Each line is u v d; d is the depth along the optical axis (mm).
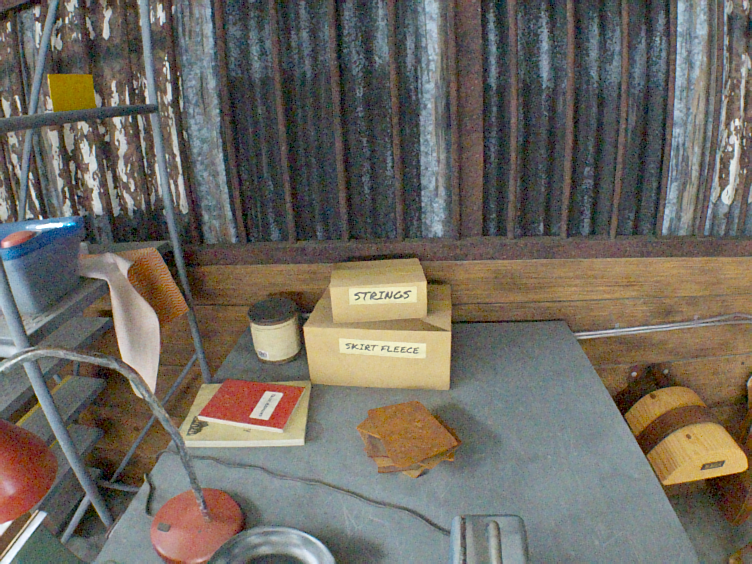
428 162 1268
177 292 1174
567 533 613
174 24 1163
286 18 1140
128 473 1782
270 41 1170
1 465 345
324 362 1034
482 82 1137
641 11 1032
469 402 964
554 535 614
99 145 1251
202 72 1214
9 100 1269
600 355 1356
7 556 399
